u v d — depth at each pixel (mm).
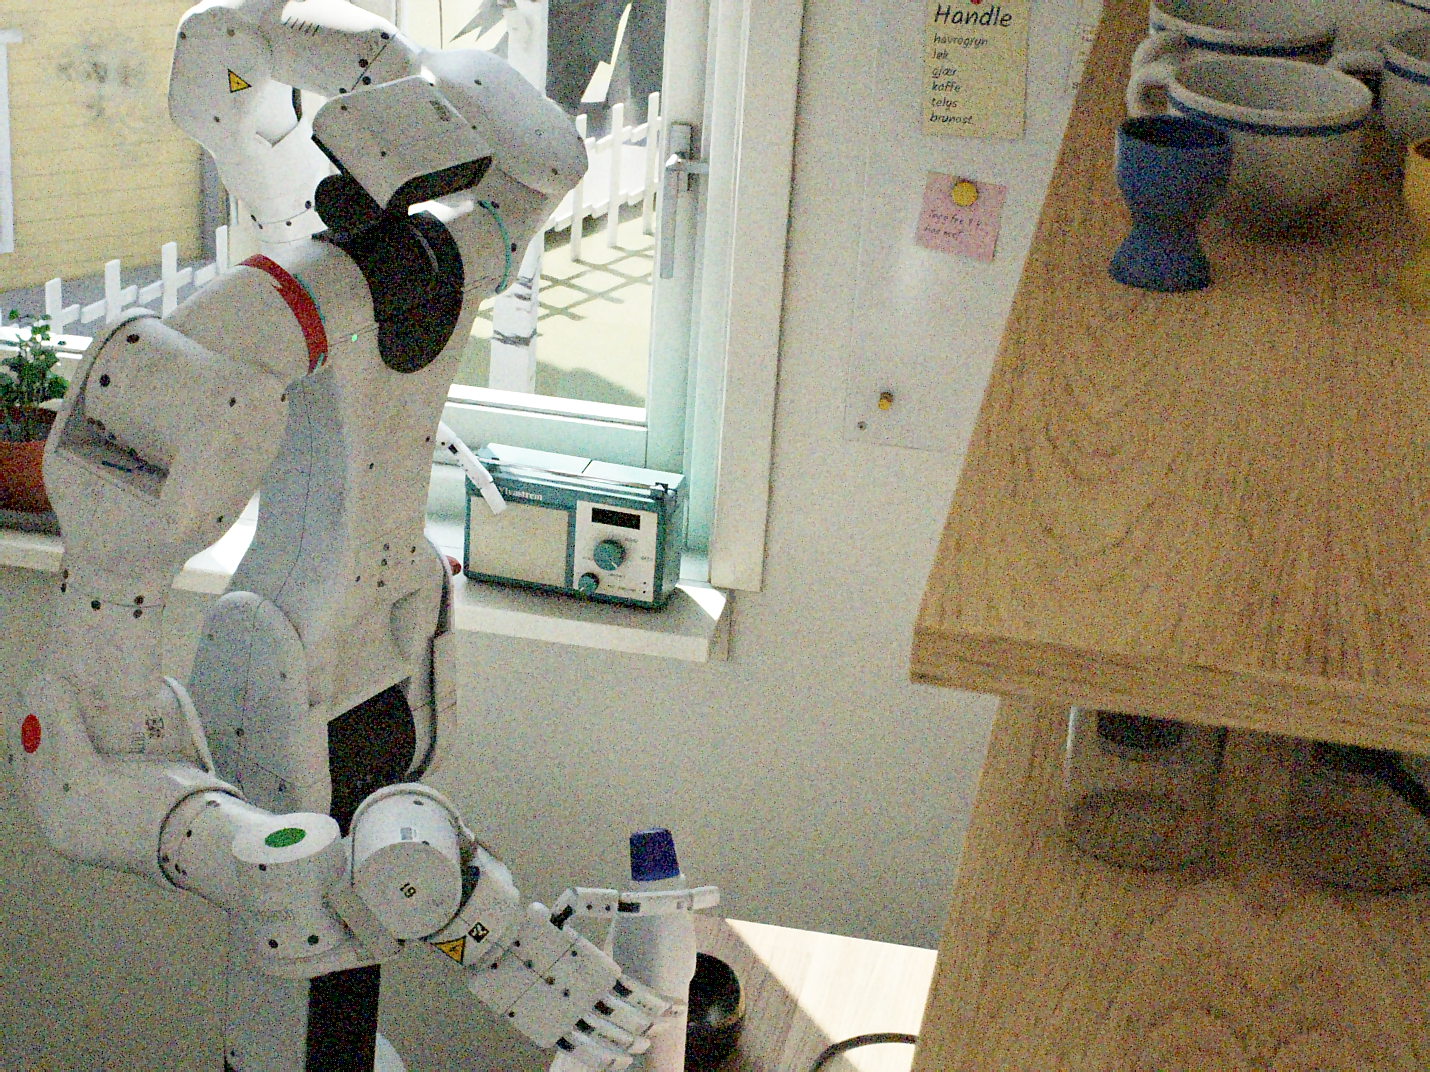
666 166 3050
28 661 3339
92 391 2331
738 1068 2525
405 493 2578
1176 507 1037
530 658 3213
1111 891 1347
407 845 2131
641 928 2309
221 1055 3500
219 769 2633
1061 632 945
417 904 2147
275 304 2358
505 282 2581
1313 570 997
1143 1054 1233
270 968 2161
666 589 3068
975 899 1335
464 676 3237
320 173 3123
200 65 2670
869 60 2883
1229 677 932
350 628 2641
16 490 3163
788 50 2881
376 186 2377
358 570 2563
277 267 2376
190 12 2646
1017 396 1121
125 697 2355
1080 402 1119
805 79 2903
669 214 3064
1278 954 1307
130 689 2358
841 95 2902
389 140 2389
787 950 2693
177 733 2373
